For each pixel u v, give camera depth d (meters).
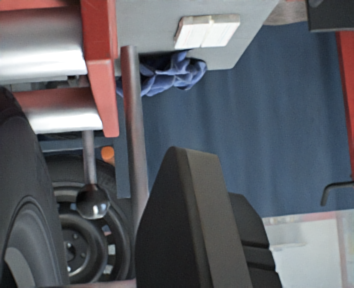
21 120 0.471
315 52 3.296
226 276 0.074
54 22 0.367
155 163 3.197
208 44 0.685
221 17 0.613
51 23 0.366
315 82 3.277
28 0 0.490
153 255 0.093
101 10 0.349
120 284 0.485
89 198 0.652
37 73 0.378
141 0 0.553
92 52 0.346
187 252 0.078
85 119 0.606
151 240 0.096
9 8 0.503
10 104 0.457
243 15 0.621
